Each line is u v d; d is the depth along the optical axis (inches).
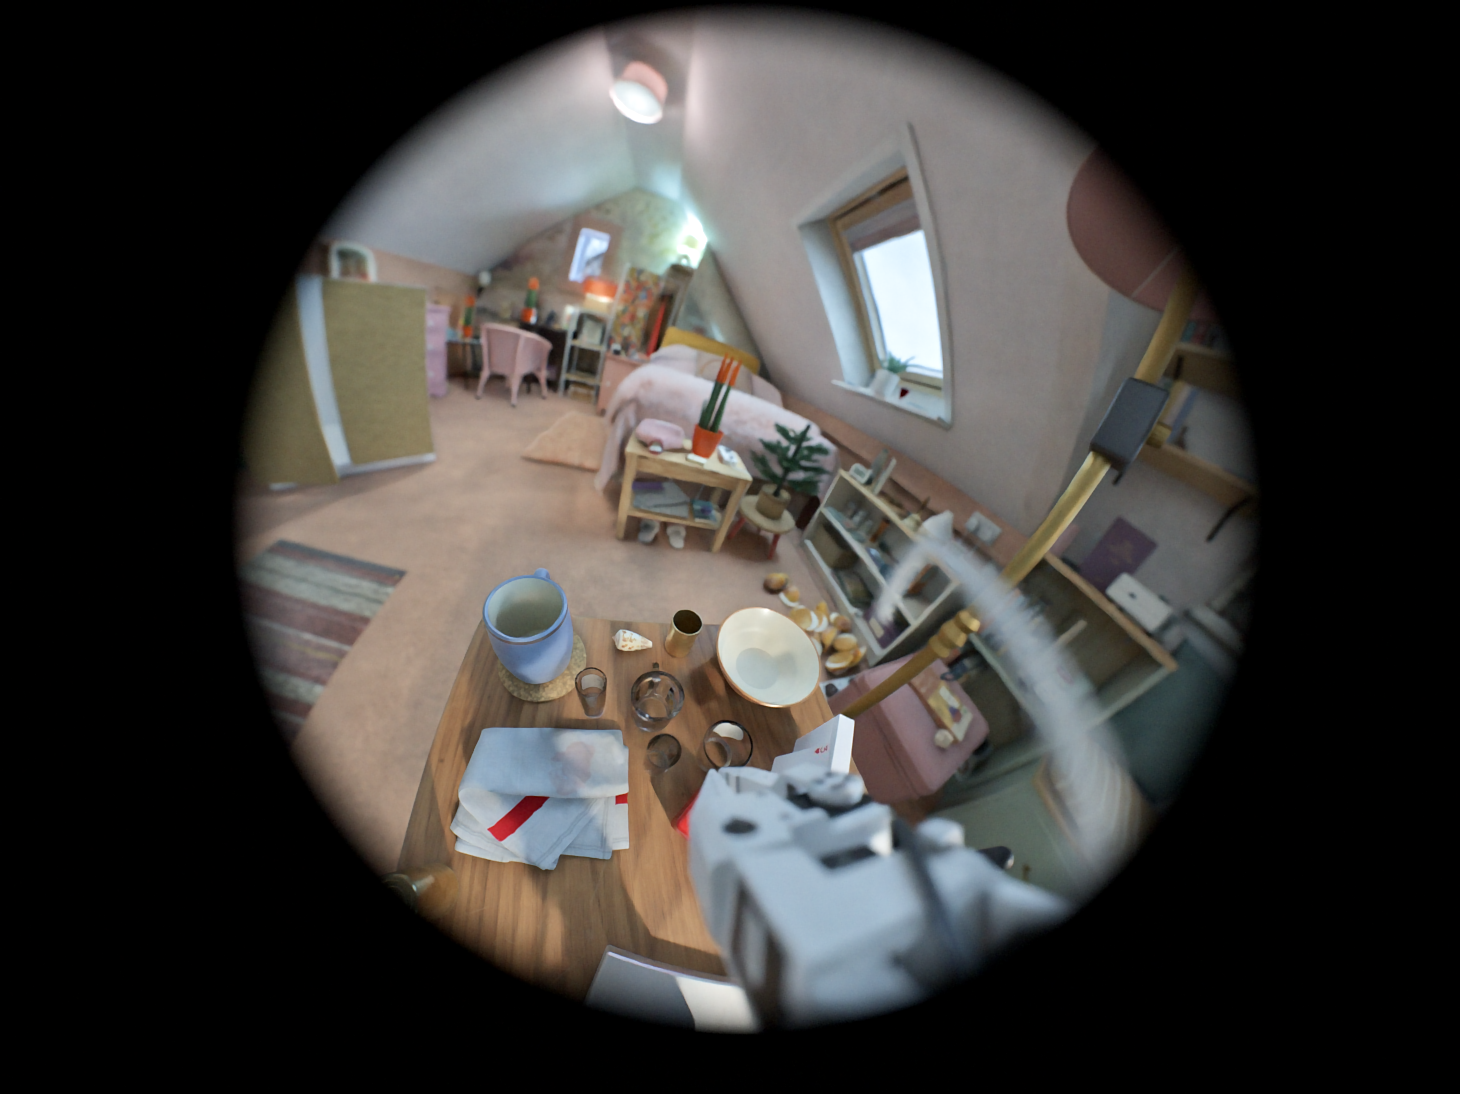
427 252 41.09
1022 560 9.65
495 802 4.40
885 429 58.26
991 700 31.08
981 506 38.78
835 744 7.78
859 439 70.13
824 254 43.30
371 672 12.96
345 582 16.08
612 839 5.22
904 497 57.12
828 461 65.96
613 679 10.16
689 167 52.01
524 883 3.26
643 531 49.61
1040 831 10.92
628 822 5.93
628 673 10.69
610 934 3.00
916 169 15.61
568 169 45.48
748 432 55.32
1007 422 26.94
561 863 4.14
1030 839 11.20
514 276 76.98
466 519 33.65
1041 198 9.26
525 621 9.40
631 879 4.48
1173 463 13.16
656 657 11.93
